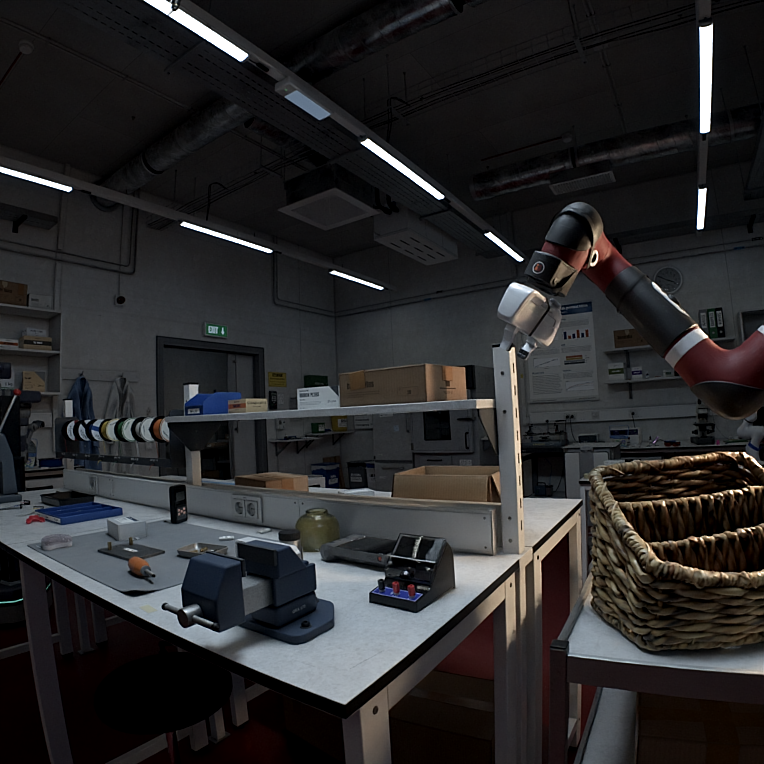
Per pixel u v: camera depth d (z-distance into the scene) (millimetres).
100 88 3226
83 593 844
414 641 643
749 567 680
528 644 1090
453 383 1169
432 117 4056
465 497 1321
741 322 4468
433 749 1259
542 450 5174
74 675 1985
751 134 3358
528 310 875
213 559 621
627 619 677
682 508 757
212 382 8506
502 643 923
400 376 1112
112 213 4651
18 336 3800
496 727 918
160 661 1157
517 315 853
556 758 626
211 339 5683
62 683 1901
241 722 1677
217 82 2585
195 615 570
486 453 5669
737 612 593
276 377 6555
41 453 3922
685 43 3017
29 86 3043
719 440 4695
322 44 2808
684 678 551
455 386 1176
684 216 5060
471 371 5506
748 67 3202
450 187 5469
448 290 6632
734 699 517
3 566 2530
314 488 2185
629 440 4941
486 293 6366
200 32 1916
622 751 827
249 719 1744
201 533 1324
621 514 712
